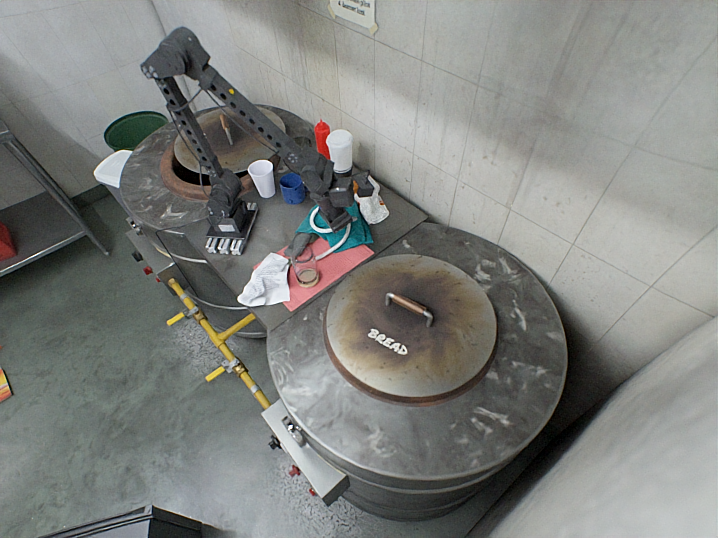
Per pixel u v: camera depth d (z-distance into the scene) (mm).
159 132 1832
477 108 1122
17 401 2144
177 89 1038
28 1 2282
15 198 2706
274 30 1676
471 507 1673
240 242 1357
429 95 1227
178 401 2055
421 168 1435
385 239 1347
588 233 1077
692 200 870
